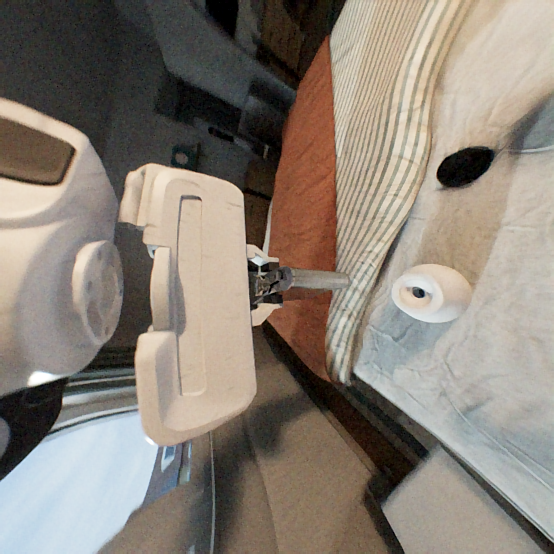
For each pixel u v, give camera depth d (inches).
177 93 117.65
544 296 6.06
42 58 33.80
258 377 46.93
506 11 8.17
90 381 29.61
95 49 43.81
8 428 2.78
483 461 7.01
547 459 5.97
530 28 7.46
